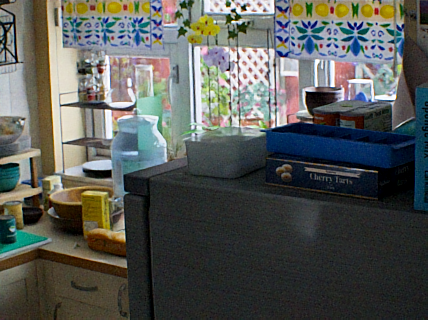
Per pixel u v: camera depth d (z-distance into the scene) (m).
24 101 4.301
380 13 3.274
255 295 1.600
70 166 4.449
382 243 1.439
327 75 3.711
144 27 3.921
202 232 1.643
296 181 1.576
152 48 3.931
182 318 1.706
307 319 1.545
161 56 4.181
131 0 3.934
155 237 1.709
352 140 1.579
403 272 1.426
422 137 1.394
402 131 1.699
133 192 1.722
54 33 4.282
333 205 1.480
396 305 1.443
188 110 4.115
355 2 3.351
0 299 3.476
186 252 1.672
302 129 1.708
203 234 1.643
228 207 1.601
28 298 3.585
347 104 1.847
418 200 1.415
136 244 1.739
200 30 3.830
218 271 1.638
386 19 3.267
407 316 1.434
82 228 3.760
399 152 1.493
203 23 3.811
